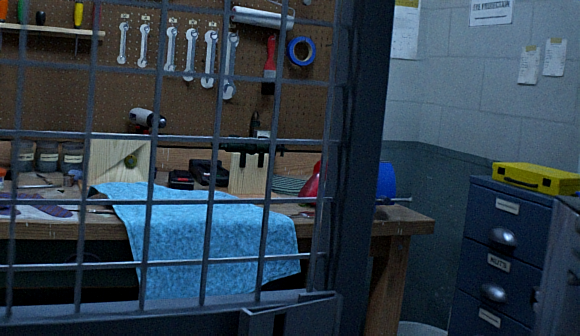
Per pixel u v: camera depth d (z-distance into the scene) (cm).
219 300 44.5
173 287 141.6
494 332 140.6
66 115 195.1
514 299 135.7
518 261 135.9
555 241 57.5
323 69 218.0
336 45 45.5
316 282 48.2
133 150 169.4
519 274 135.1
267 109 213.3
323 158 45.9
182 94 204.8
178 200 42.5
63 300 201.5
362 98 44.9
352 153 45.1
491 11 197.9
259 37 210.6
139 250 138.7
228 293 144.6
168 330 41.3
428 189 225.0
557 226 57.6
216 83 207.7
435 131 223.7
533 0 179.7
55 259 140.2
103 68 40.0
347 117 45.8
